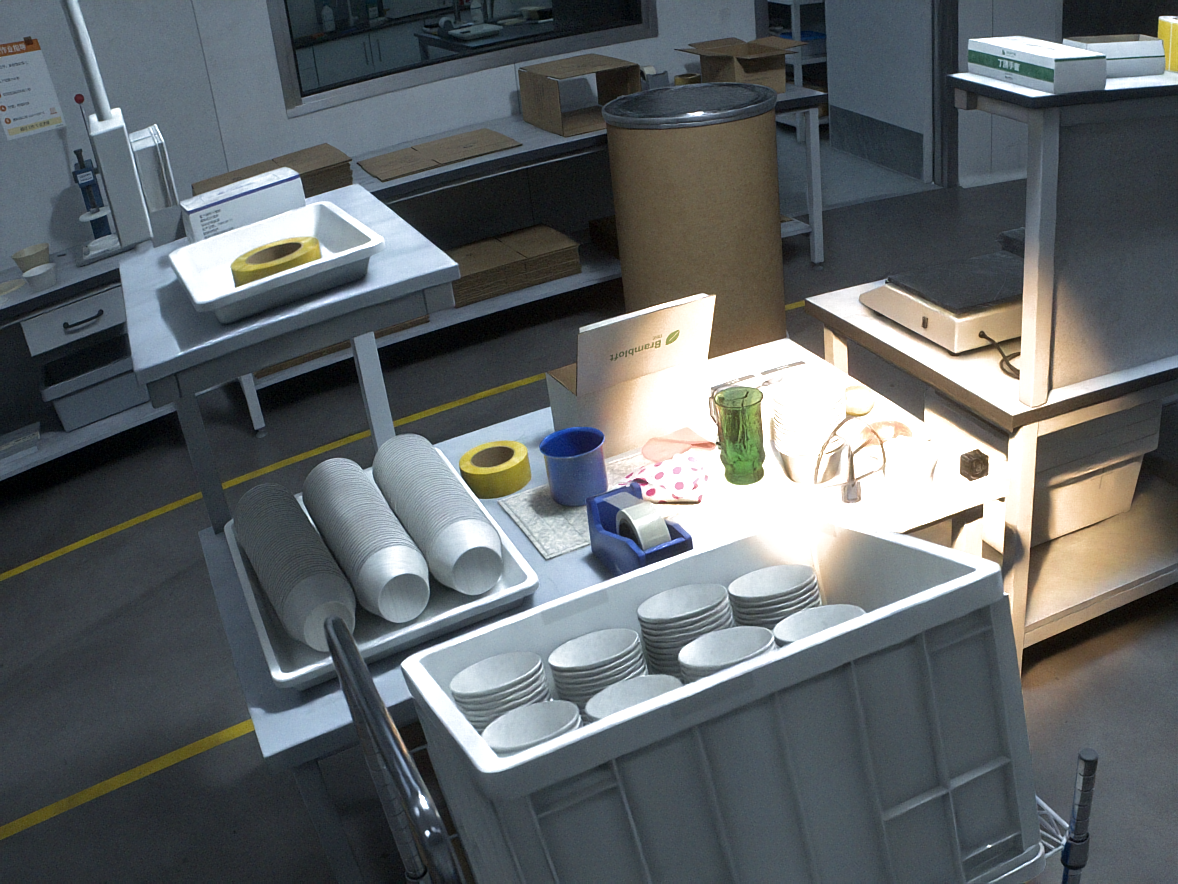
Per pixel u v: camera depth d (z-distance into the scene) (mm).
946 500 2019
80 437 3700
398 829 1516
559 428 2199
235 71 3746
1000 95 1924
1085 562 2792
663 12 4515
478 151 3926
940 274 2519
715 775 1290
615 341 2005
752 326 4023
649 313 1997
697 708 1234
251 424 4054
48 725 2778
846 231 5247
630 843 1263
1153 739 2609
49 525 3615
